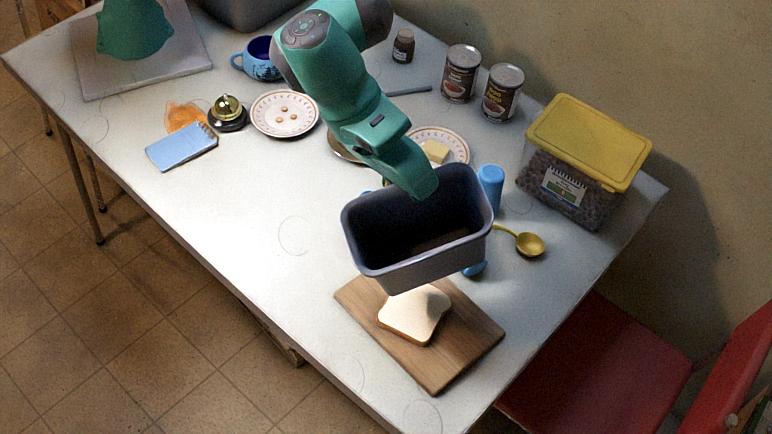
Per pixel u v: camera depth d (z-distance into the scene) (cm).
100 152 140.3
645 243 170.7
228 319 204.5
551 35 155.3
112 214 222.7
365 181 142.5
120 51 154.3
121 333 197.5
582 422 145.9
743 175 140.4
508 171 148.2
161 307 204.3
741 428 152.9
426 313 122.0
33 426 176.5
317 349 118.9
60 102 148.0
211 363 195.3
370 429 188.6
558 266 134.5
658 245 168.0
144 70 154.0
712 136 140.8
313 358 118.2
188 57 157.9
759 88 127.0
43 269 207.1
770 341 119.1
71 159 184.3
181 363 194.2
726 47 127.3
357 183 142.0
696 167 147.9
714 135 140.3
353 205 108.3
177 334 199.5
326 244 132.2
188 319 202.9
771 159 133.5
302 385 194.4
